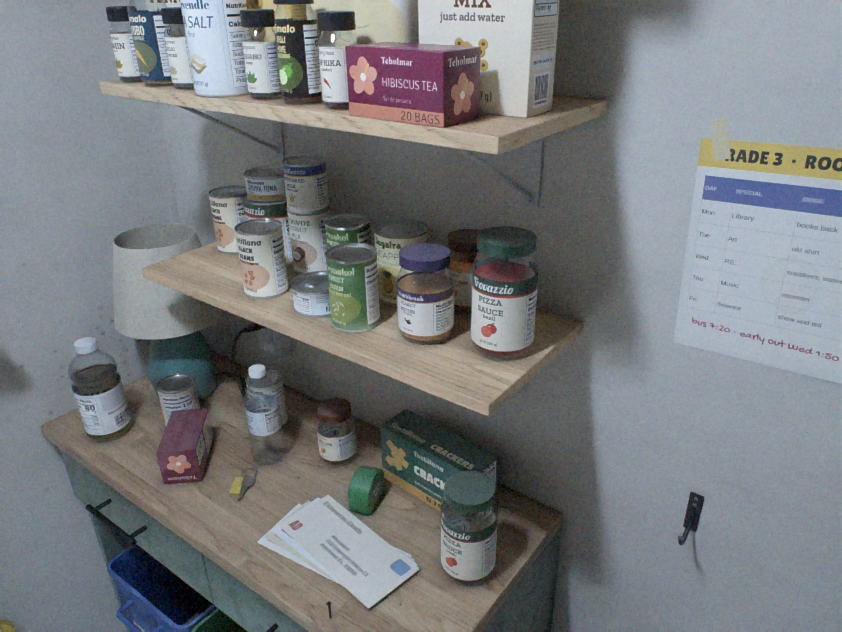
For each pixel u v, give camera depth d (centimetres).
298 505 118.6
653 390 97.0
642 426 100.4
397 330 97.3
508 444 118.8
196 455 122.2
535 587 114.7
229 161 136.6
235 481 124.3
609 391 101.6
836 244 75.6
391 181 112.2
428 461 113.9
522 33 70.6
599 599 119.6
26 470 142.0
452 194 105.6
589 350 101.0
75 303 141.0
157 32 96.3
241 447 133.9
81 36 128.0
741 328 85.7
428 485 116.4
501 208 101.0
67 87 128.4
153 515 120.1
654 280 90.5
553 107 80.0
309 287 102.1
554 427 110.9
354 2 80.5
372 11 79.5
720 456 94.4
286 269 109.1
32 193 128.4
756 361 86.1
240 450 133.0
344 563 105.8
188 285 112.6
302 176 108.1
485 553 99.8
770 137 75.6
